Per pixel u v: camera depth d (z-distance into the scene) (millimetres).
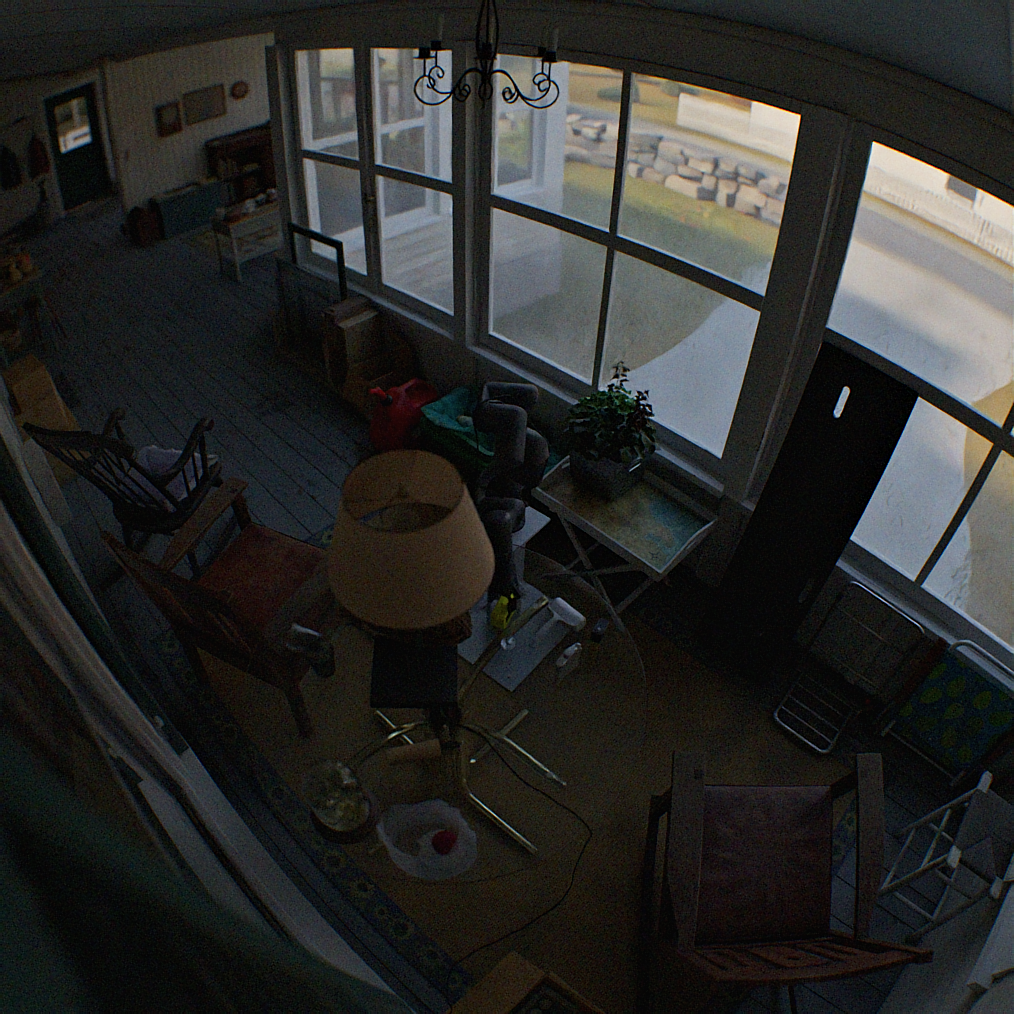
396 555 1270
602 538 2556
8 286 3964
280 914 1309
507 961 1652
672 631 2824
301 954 547
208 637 2284
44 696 686
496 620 1914
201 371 4262
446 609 1360
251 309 4901
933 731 2151
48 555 1055
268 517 3275
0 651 585
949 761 2149
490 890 2032
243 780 2284
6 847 155
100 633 1240
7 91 5755
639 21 1713
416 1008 1713
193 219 6411
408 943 1879
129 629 2745
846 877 1982
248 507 3323
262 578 2376
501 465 1838
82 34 2919
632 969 1810
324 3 2485
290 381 4145
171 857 824
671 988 1748
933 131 1277
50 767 515
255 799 2233
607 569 2652
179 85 5618
